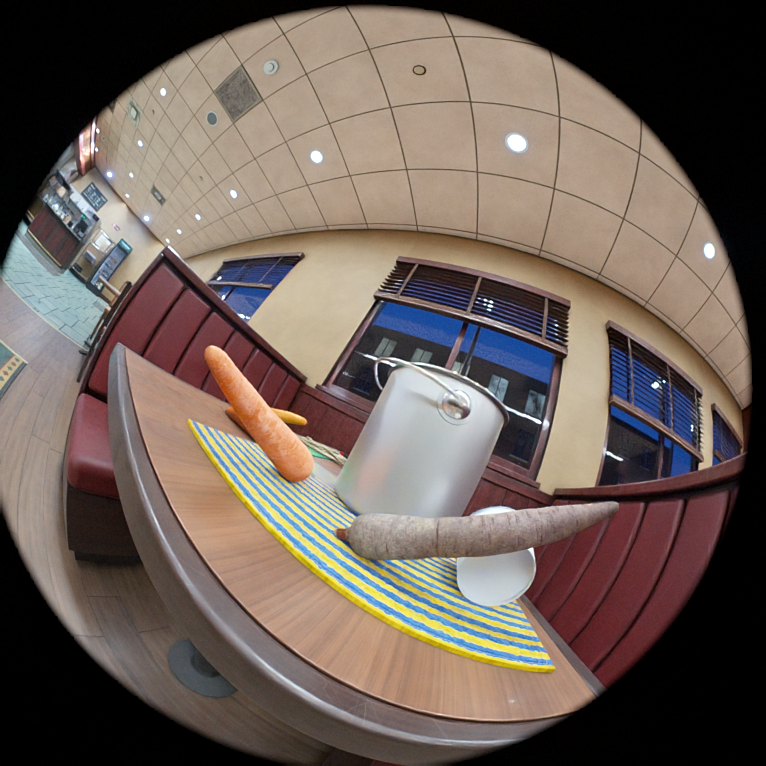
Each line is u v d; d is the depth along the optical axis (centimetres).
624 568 17.9
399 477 26.0
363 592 10.6
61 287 109.3
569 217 91.6
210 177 187.2
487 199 123.6
